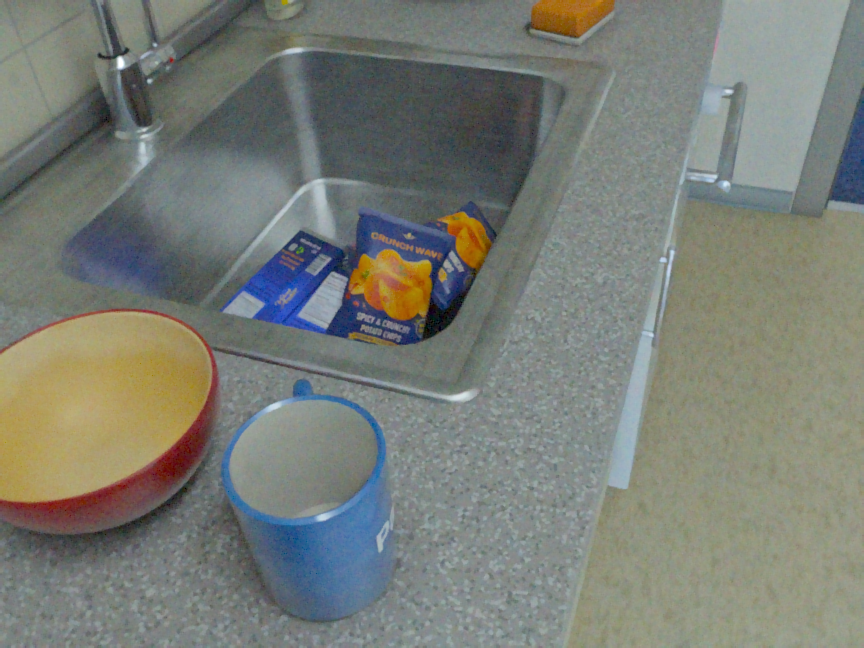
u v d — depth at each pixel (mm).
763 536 1480
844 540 1466
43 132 794
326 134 1032
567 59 906
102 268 751
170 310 629
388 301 774
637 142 778
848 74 1911
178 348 522
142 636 436
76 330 520
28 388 513
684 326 1893
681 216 1358
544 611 435
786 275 2006
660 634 1356
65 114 820
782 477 1572
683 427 1674
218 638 433
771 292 1963
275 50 967
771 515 1512
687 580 1425
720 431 1662
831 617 1362
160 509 496
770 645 1333
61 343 520
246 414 549
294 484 465
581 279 634
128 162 795
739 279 2004
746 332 1868
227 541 477
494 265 649
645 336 1120
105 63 776
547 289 628
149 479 429
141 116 814
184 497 502
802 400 1711
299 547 384
